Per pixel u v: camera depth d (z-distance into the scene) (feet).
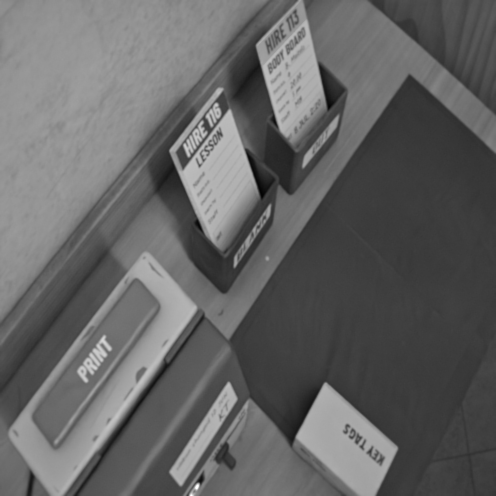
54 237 2.236
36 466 1.693
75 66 1.852
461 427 5.380
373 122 2.839
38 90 1.758
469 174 2.770
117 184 2.401
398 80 2.930
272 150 2.572
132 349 1.828
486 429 5.381
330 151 2.773
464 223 2.683
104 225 2.407
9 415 2.301
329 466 2.157
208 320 1.875
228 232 2.440
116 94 2.125
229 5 2.483
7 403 2.316
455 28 3.002
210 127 2.229
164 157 2.559
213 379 1.827
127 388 1.788
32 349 2.385
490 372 5.566
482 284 2.588
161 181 2.648
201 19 2.355
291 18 2.391
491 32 2.847
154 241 2.582
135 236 2.585
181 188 2.671
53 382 1.779
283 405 2.376
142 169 2.448
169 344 1.843
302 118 2.596
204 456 1.933
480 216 2.700
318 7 3.056
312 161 2.654
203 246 2.340
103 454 1.790
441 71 2.967
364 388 2.414
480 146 2.828
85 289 2.494
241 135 2.776
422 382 2.432
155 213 2.625
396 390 2.417
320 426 2.204
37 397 1.762
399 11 3.217
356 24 3.033
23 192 1.938
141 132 2.407
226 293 2.522
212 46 2.542
